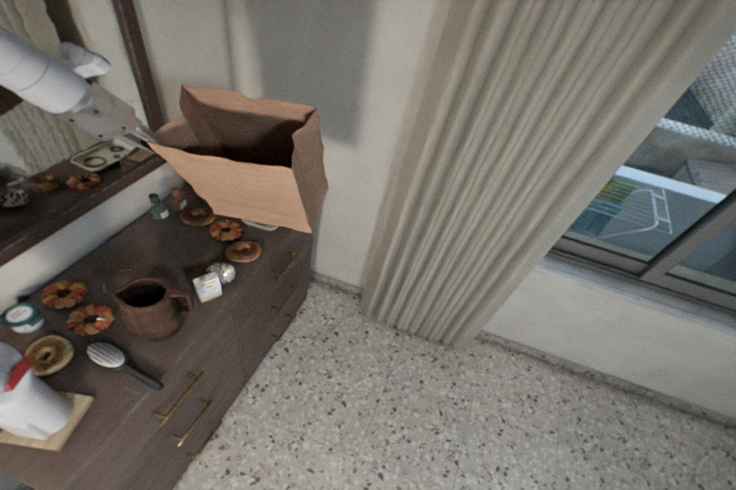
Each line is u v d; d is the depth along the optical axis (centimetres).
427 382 195.6
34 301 107.0
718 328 156.4
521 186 129.1
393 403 185.6
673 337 172.3
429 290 183.0
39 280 110.2
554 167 120.7
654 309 160.2
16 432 80.3
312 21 126.0
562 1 91.0
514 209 135.2
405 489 160.9
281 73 142.8
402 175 146.0
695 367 181.1
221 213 103.3
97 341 100.5
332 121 150.3
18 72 49.6
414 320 203.9
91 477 89.4
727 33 88.5
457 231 152.1
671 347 177.0
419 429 178.8
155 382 94.4
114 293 92.8
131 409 91.4
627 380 204.1
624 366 196.9
